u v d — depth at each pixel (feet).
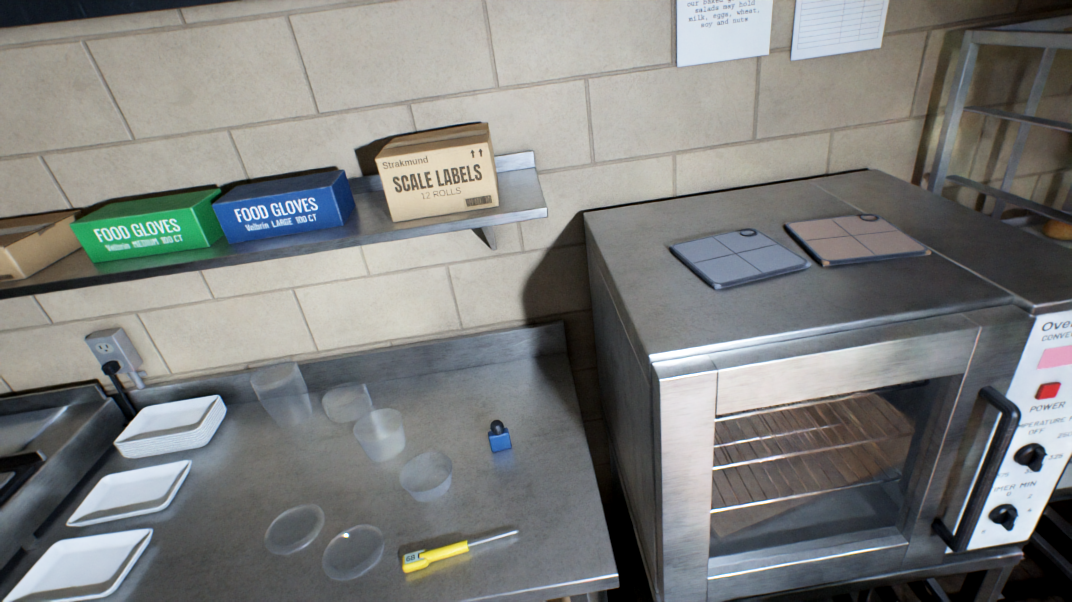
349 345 4.883
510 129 4.117
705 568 3.237
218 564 3.474
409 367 4.981
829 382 2.611
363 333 4.838
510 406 4.505
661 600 3.457
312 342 4.827
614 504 6.021
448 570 3.246
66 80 3.651
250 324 4.675
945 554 3.524
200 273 4.404
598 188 4.419
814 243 3.345
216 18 3.566
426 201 3.455
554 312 4.945
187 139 3.904
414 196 3.431
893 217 3.602
